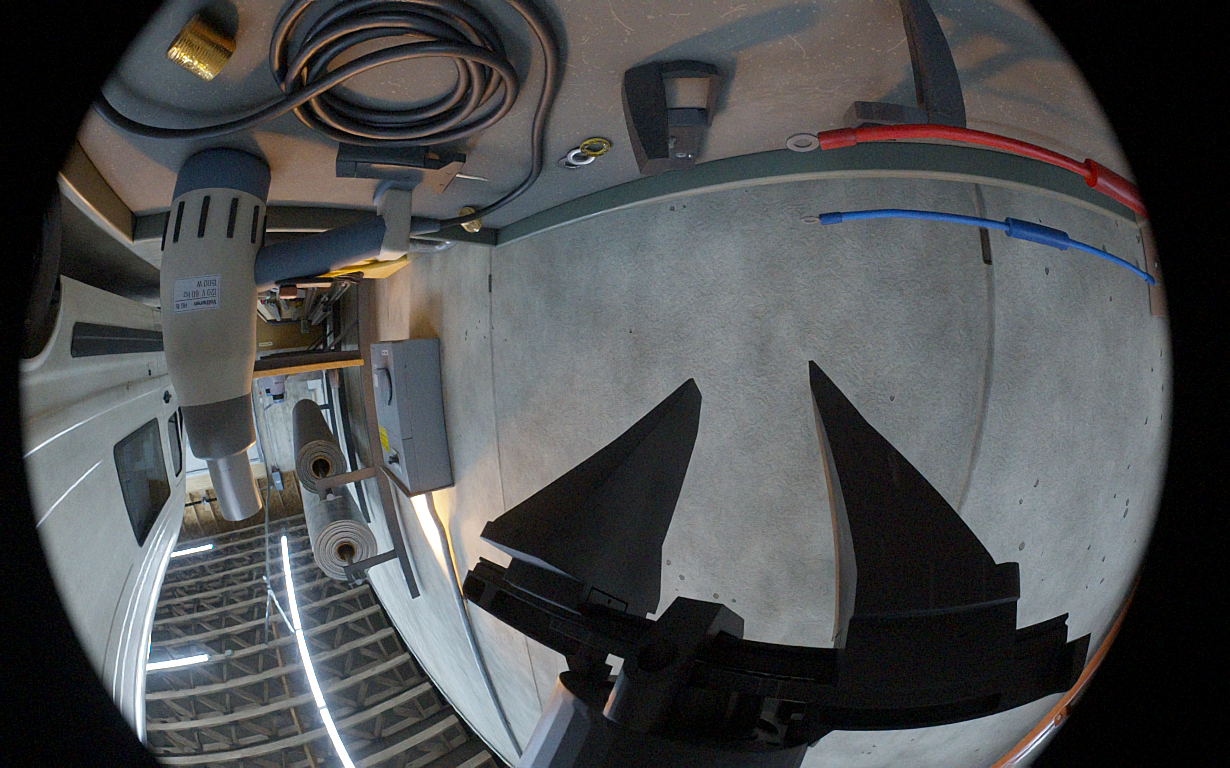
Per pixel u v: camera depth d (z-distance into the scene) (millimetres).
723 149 191
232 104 60
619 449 91
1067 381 81
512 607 92
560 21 85
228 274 114
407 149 163
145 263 1019
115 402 603
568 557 70
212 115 56
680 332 316
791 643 260
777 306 253
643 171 134
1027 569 95
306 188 180
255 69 51
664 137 117
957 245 144
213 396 116
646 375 348
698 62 106
